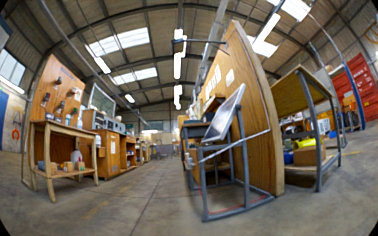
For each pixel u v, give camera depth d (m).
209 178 1.809
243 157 0.781
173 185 1.578
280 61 6.341
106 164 1.619
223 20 4.525
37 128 0.621
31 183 0.354
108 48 4.912
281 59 6.165
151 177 2.081
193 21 4.803
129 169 2.649
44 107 0.765
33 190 0.342
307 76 0.720
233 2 3.467
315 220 0.232
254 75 1.048
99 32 3.744
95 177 1.249
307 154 0.732
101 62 4.240
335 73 1.821
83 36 3.425
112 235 0.384
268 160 0.889
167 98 13.467
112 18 3.078
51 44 2.452
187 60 7.852
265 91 0.956
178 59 2.375
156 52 6.456
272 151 0.848
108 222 0.510
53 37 2.328
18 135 1.230
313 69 4.435
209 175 2.008
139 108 12.649
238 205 0.784
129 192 1.210
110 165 1.698
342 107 2.139
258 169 1.023
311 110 0.641
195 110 4.042
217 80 2.076
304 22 2.962
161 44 5.940
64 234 0.183
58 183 0.844
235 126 1.543
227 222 0.577
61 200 0.518
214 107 2.288
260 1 3.024
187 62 7.750
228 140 1.637
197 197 1.096
